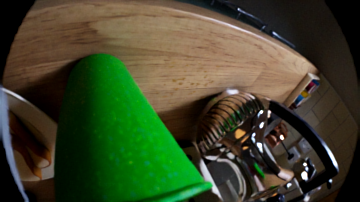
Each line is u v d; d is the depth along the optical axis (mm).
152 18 102
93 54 101
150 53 126
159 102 182
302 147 537
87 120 58
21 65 69
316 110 497
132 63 126
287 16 534
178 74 160
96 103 65
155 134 66
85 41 91
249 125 185
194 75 172
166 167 54
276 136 515
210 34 135
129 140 56
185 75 166
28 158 99
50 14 60
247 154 196
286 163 636
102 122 58
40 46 71
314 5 389
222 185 669
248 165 194
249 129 187
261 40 169
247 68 205
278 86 320
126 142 54
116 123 60
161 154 58
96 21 84
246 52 177
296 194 271
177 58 143
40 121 98
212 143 207
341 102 383
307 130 134
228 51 163
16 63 65
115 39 102
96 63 89
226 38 147
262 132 196
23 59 67
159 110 194
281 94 379
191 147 296
